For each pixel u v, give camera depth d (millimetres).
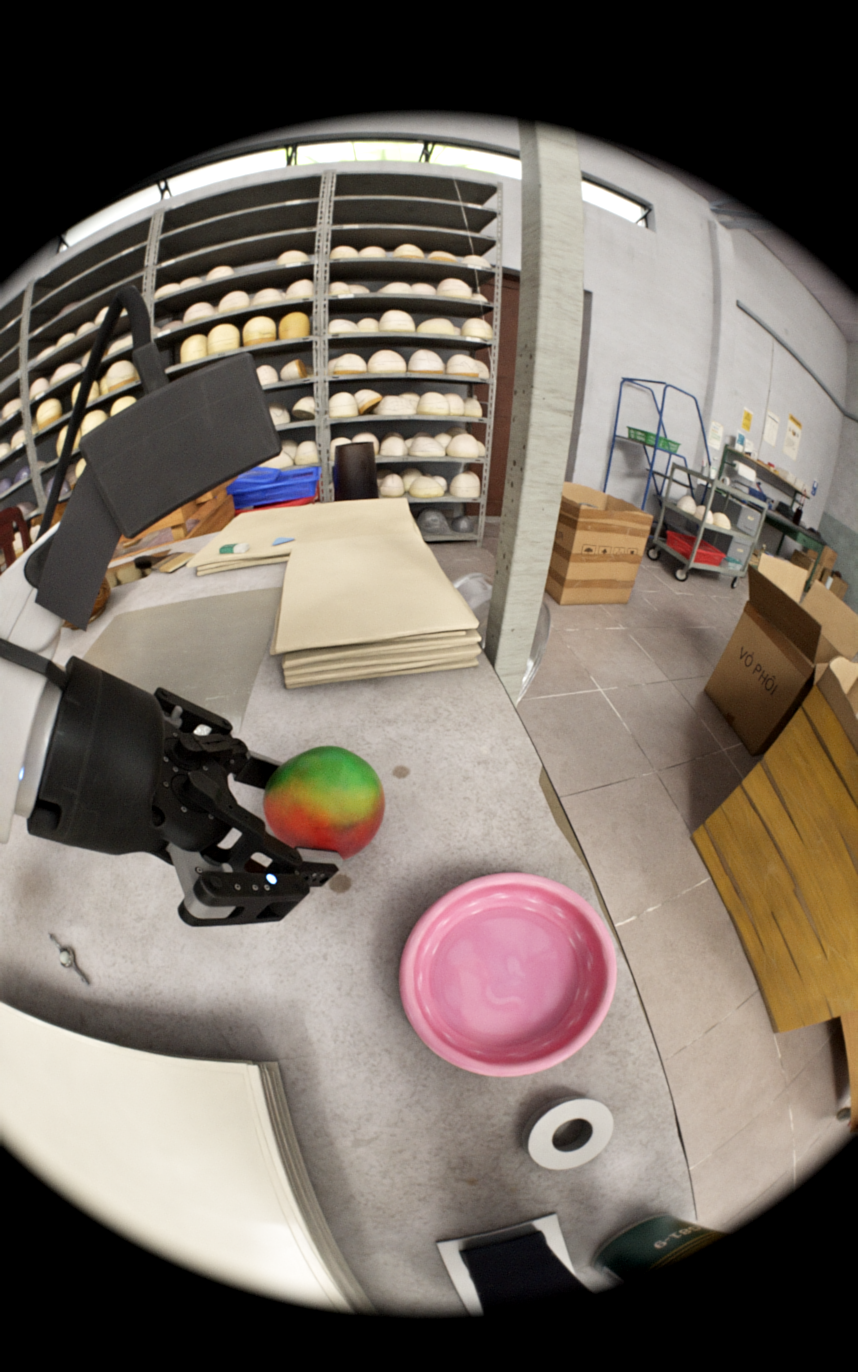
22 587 71
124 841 110
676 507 2192
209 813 150
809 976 417
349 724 338
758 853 681
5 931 145
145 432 53
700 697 1456
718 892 833
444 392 2067
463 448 1961
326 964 197
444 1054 140
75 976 148
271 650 347
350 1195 81
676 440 2421
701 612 2078
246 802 276
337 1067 149
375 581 424
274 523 681
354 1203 77
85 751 93
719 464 2585
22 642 70
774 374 1617
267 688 369
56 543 64
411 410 1754
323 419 1679
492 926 211
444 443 2050
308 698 360
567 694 1430
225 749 192
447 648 383
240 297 978
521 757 317
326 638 341
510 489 298
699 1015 588
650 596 2142
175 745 159
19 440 943
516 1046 154
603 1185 74
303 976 190
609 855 960
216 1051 143
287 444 1890
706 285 1042
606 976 166
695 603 2167
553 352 190
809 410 1817
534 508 291
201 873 125
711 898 827
